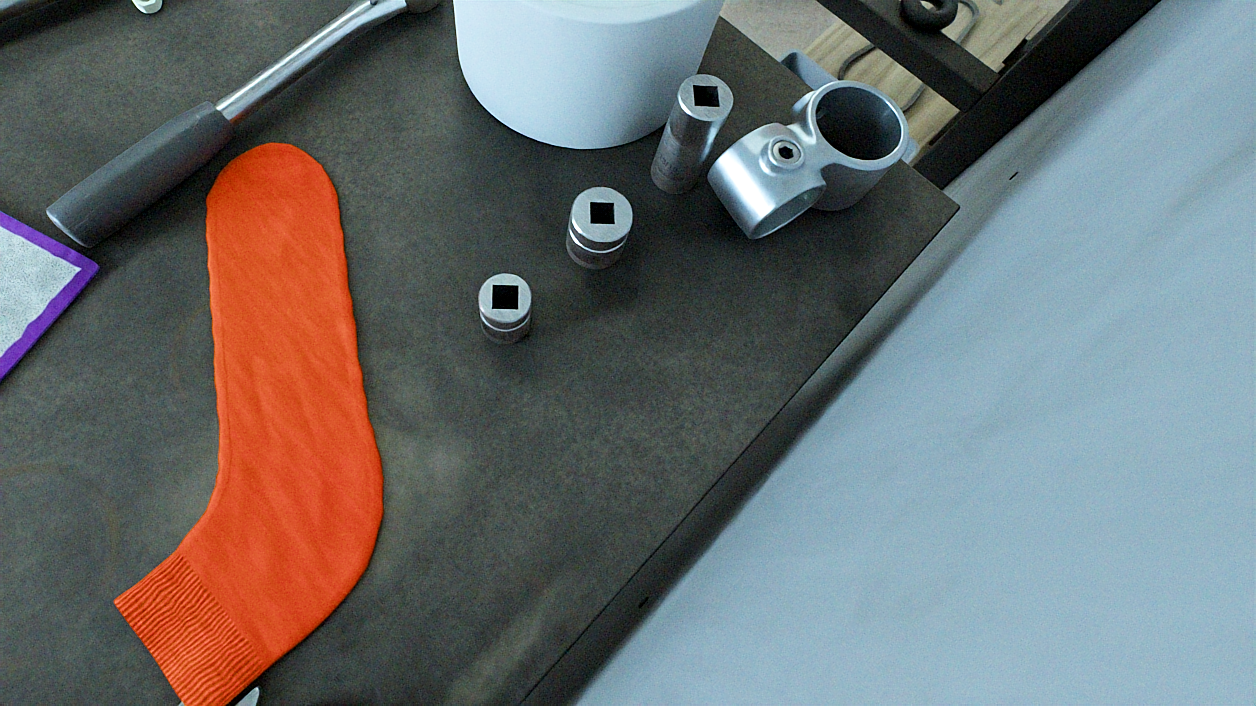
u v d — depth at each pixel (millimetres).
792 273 396
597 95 364
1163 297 163
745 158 365
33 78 396
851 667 146
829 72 1201
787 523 270
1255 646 78
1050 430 157
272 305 358
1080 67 689
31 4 400
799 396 505
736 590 255
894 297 508
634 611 378
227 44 416
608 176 408
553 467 345
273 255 368
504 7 325
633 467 348
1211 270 154
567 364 364
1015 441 167
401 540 326
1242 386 115
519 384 358
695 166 380
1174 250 178
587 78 351
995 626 118
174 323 353
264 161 388
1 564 307
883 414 281
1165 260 178
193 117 367
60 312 348
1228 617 84
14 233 357
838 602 176
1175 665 84
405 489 334
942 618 133
